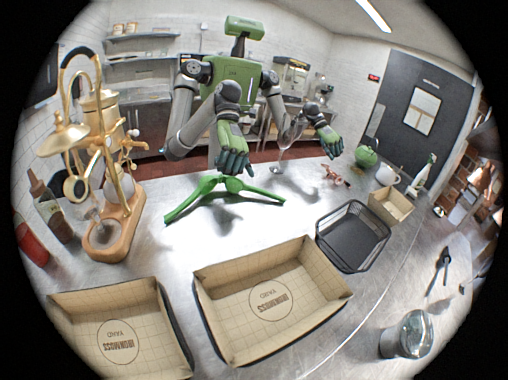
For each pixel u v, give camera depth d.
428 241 0.459
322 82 2.959
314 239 0.413
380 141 1.498
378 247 0.385
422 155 1.149
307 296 0.284
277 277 0.312
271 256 0.315
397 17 0.979
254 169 0.626
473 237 2.074
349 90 2.883
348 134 3.180
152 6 1.191
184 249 0.326
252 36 0.592
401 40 1.487
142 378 0.098
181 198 0.441
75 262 0.208
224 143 0.365
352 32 2.186
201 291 0.230
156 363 0.137
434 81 0.822
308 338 0.218
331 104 3.357
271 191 0.541
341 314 0.258
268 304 0.264
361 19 1.529
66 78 0.597
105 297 0.169
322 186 0.622
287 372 0.166
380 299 0.282
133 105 1.502
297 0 1.620
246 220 0.427
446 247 0.416
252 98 0.826
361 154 0.839
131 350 0.137
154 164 2.117
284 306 0.264
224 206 0.451
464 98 0.618
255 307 0.256
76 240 0.245
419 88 0.977
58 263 0.181
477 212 3.124
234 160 0.396
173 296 0.243
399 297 0.280
